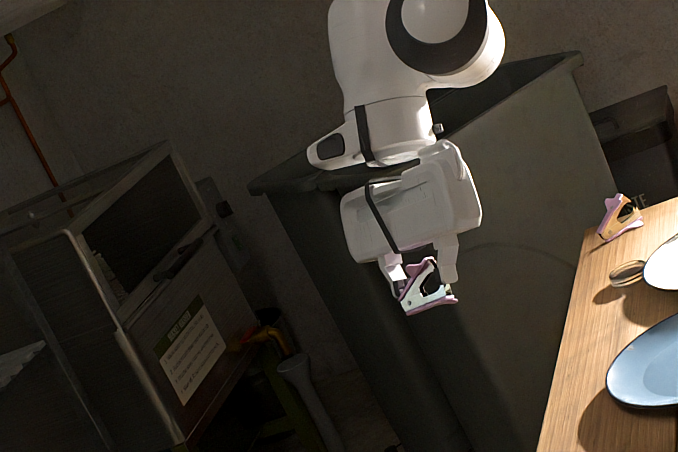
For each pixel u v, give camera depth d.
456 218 1.292
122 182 3.054
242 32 3.766
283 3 3.704
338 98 3.769
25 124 3.827
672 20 3.452
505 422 2.439
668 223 1.783
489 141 2.367
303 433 3.507
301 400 3.511
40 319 2.716
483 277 2.375
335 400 3.913
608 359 1.481
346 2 1.374
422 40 1.261
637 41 3.497
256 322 3.343
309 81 3.771
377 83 1.359
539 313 2.438
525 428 2.434
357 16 1.366
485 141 2.362
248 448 3.427
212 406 3.083
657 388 1.352
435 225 1.318
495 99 2.674
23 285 2.702
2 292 2.898
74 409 2.767
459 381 2.479
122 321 2.862
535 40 3.566
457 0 1.256
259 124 3.858
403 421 2.762
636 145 3.216
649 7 3.455
